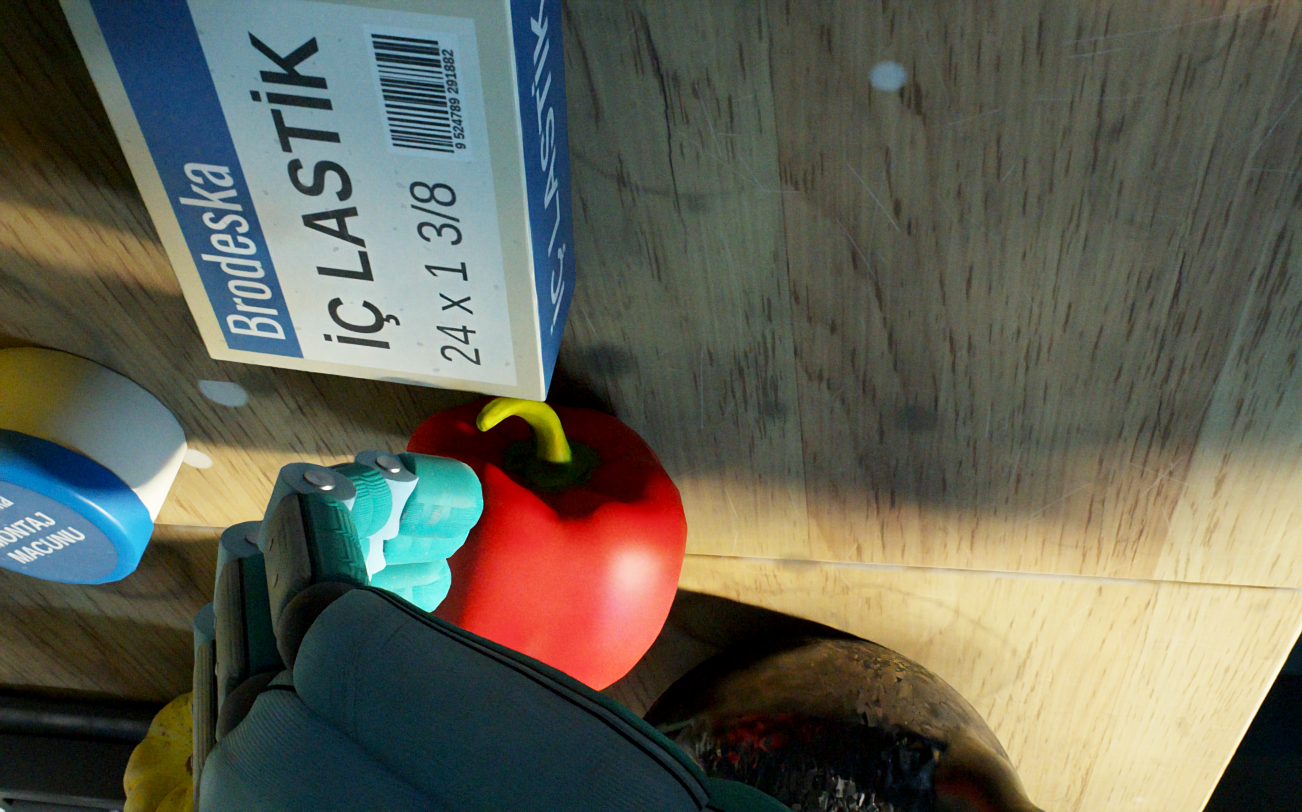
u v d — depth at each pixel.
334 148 0.243
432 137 0.237
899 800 0.391
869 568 0.416
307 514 0.202
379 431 0.392
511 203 0.248
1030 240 0.289
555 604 0.308
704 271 0.313
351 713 0.171
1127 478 0.356
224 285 0.281
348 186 0.251
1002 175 0.275
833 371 0.337
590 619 0.311
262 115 0.239
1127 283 0.296
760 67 0.262
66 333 0.375
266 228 0.264
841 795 0.390
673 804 0.158
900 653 0.459
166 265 0.343
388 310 0.280
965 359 0.325
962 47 0.251
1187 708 0.460
